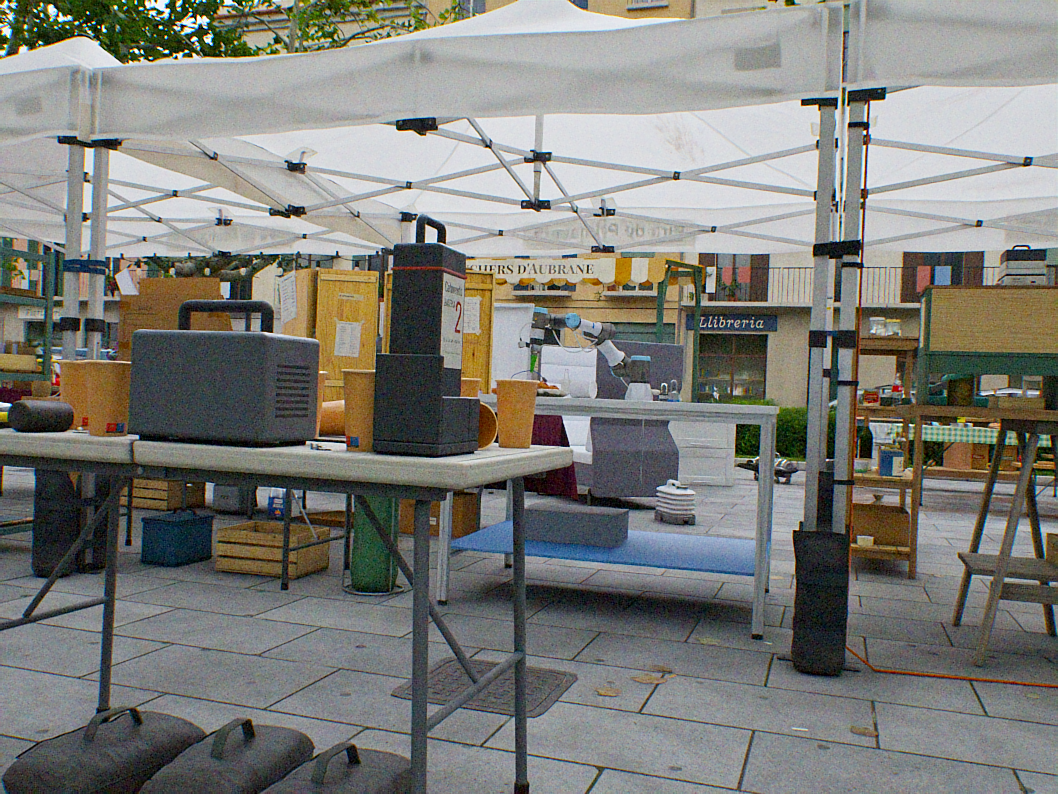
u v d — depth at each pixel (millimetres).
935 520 7300
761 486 3330
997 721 2550
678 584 4289
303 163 5390
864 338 4760
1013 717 2588
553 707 2512
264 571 4067
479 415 1759
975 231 5658
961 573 4907
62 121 3957
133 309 5974
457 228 6757
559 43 3324
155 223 7554
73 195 3969
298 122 3641
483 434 1756
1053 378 3075
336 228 5981
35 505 3867
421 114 3497
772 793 2013
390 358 1488
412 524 5470
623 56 3251
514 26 4468
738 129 5175
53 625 3131
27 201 7217
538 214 6555
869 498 8908
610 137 5676
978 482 11623
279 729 1963
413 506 5469
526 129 5741
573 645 3151
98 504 4030
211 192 7005
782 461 10212
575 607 3725
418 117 3501
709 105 3157
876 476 4776
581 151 5841
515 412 1827
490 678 1741
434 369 1464
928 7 2919
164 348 1571
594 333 4190
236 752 1828
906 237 5735
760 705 2602
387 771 1788
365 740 2220
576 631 3343
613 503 7549
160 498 6009
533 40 3360
